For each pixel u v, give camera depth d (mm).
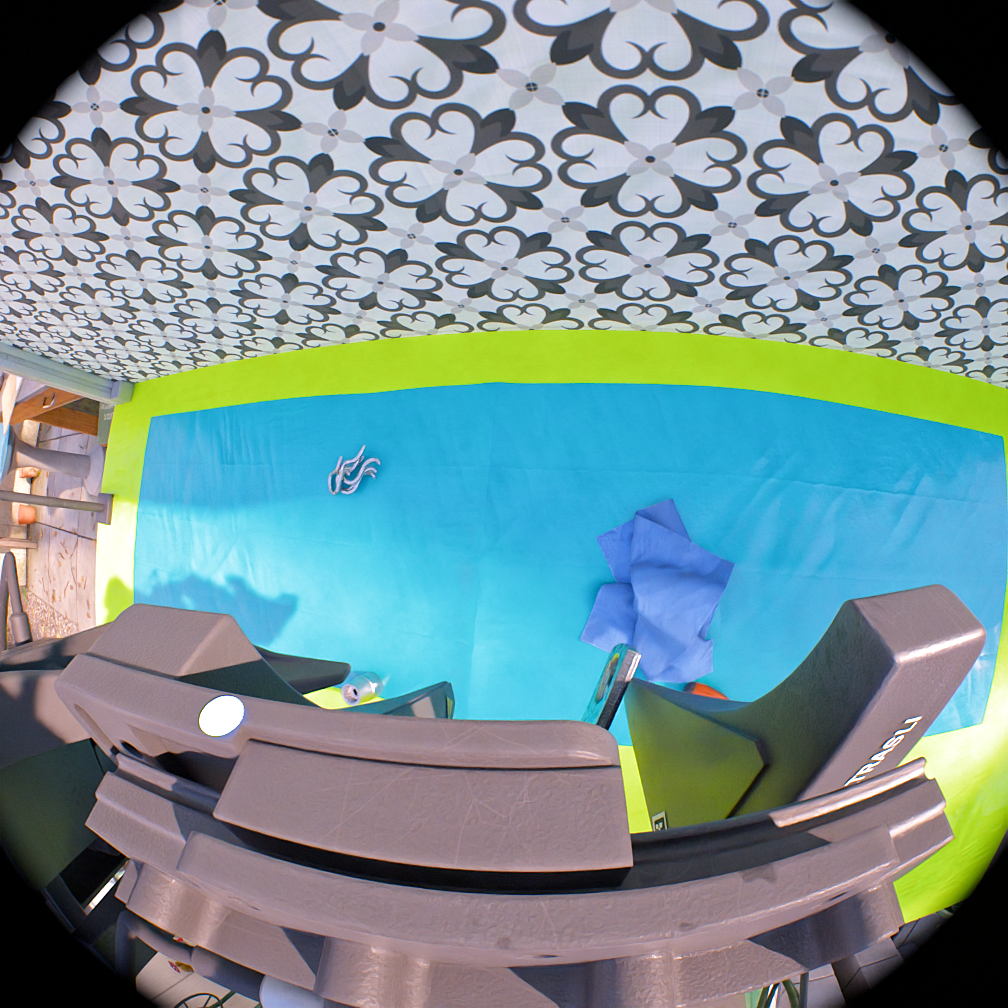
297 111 174
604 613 422
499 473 464
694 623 372
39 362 473
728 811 59
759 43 105
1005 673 281
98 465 1738
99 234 240
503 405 469
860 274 256
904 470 356
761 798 51
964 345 280
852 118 125
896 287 251
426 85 166
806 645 371
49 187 157
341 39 128
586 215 275
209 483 577
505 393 471
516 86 167
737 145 179
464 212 283
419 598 476
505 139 209
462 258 345
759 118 154
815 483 385
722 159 194
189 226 267
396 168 235
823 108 128
